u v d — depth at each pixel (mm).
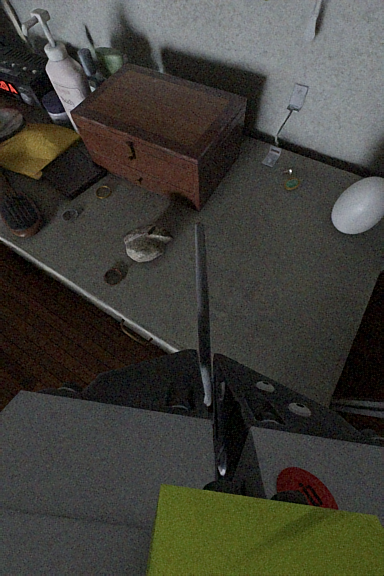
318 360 356
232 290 406
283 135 536
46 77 586
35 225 461
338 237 435
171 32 491
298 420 64
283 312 387
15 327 1306
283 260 423
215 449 84
